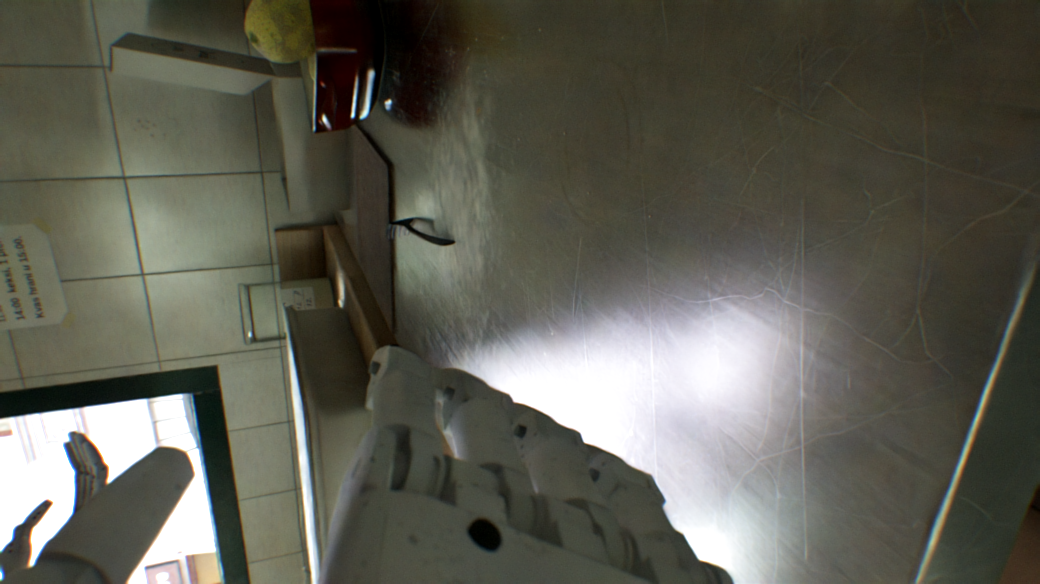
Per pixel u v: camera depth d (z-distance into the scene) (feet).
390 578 0.290
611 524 0.437
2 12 3.781
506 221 1.481
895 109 0.571
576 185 1.144
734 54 0.747
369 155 2.966
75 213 4.286
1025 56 0.472
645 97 0.921
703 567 0.447
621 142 0.992
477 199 1.655
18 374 4.524
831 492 0.684
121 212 4.378
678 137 0.860
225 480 5.371
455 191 1.826
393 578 0.289
